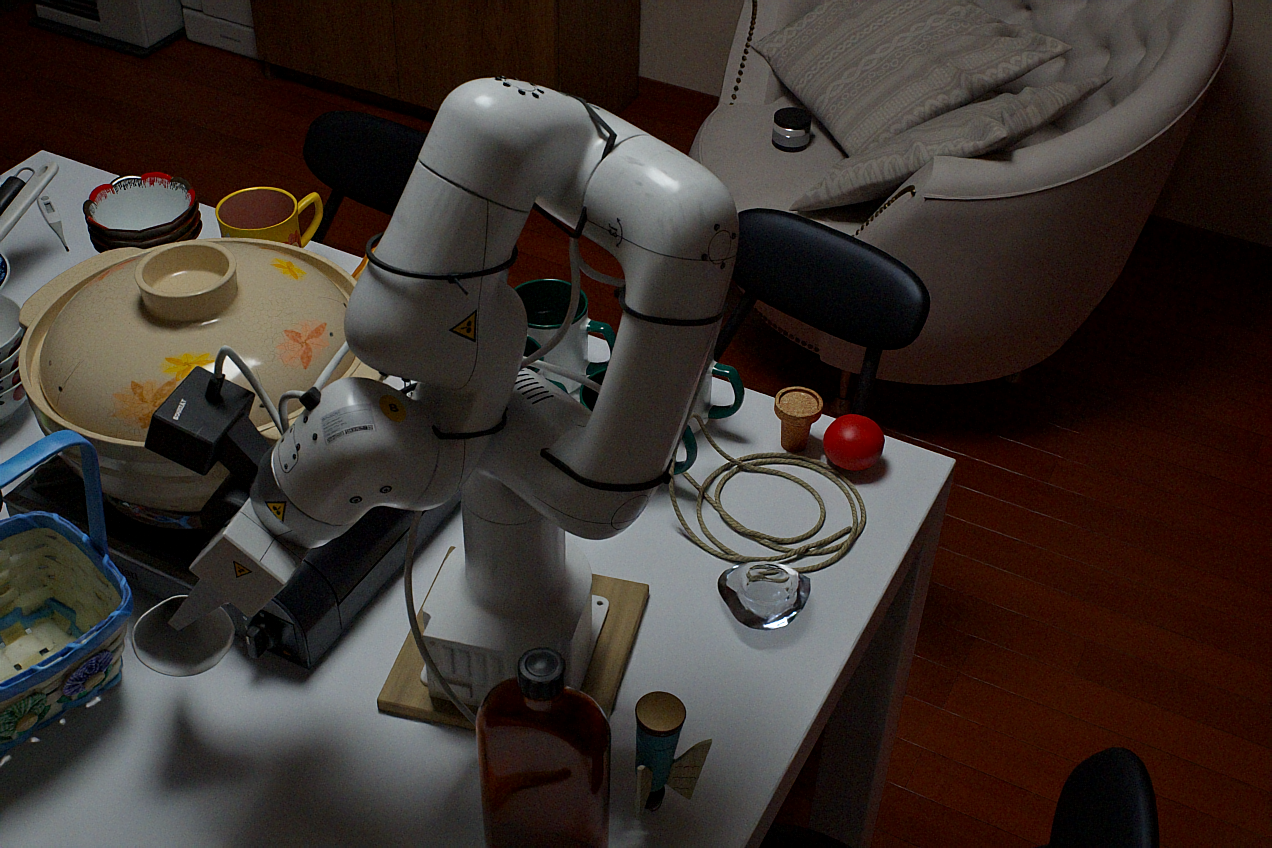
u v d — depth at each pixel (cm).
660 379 96.8
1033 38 241.3
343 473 96.2
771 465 145.4
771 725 121.1
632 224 93.8
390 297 93.6
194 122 334.4
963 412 262.4
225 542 98.8
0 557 120.9
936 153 215.0
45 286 133.7
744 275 185.0
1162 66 216.4
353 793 115.1
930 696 213.4
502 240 94.1
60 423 119.1
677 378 97.7
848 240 179.0
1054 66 262.5
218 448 100.3
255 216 165.0
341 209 308.0
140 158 322.0
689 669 125.5
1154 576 232.7
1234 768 204.7
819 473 144.6
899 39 248.2
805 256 181.0
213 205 308.2
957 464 251.9
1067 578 232.0
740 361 272.1
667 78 342.5
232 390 103.1
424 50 319.8
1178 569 234.0
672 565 134.7
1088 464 252.6
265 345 122.7
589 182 96.1
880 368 241.2
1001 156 211.2
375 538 127.4
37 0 367.1
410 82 326.9
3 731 111.4
